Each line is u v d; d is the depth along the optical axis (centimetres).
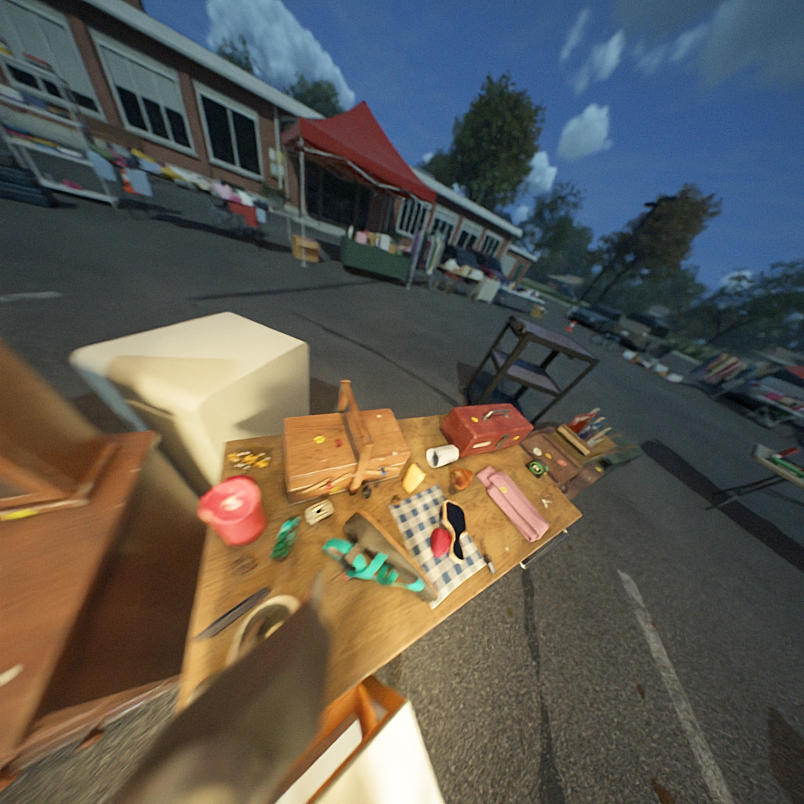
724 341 4147.4
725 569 183.4
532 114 1878.6
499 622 109.6
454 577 54.1
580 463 142.5
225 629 37.8
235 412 69.9
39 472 32.4
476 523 67.0
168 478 57.4
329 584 46.2
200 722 13.3
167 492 56.5
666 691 109.0
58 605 29.7
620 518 191.2
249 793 9.4
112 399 64.0
